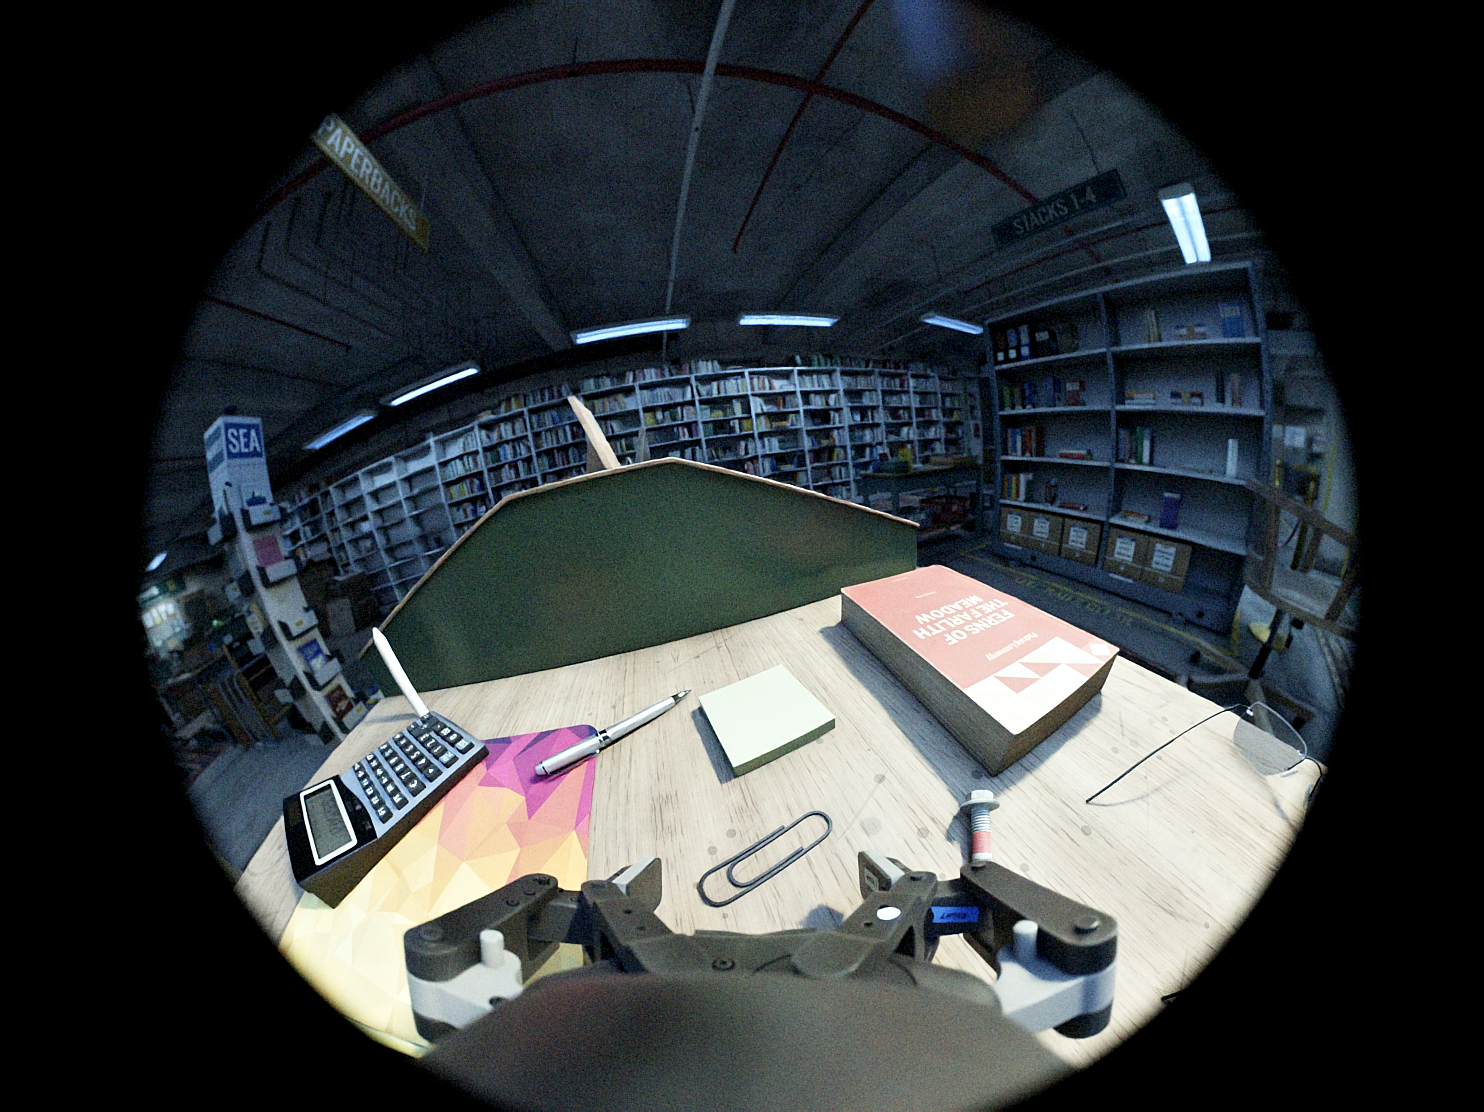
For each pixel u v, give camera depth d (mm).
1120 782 86
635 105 666
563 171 999
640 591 319
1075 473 1636
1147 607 1091
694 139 792
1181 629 826
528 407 3475
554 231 1535
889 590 299
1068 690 128
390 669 201
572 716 236
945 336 4404
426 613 251
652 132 889
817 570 372
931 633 219
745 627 353
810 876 107
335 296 832
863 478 2661
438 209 812
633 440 4057
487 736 208
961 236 1955
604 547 297
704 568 332
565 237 1651
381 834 84
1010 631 195
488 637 280
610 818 145
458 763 160
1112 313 922
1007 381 1866
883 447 5185
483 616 274
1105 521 1322
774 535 345
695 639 343
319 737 536
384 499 3200
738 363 4928
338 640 2439
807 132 989
